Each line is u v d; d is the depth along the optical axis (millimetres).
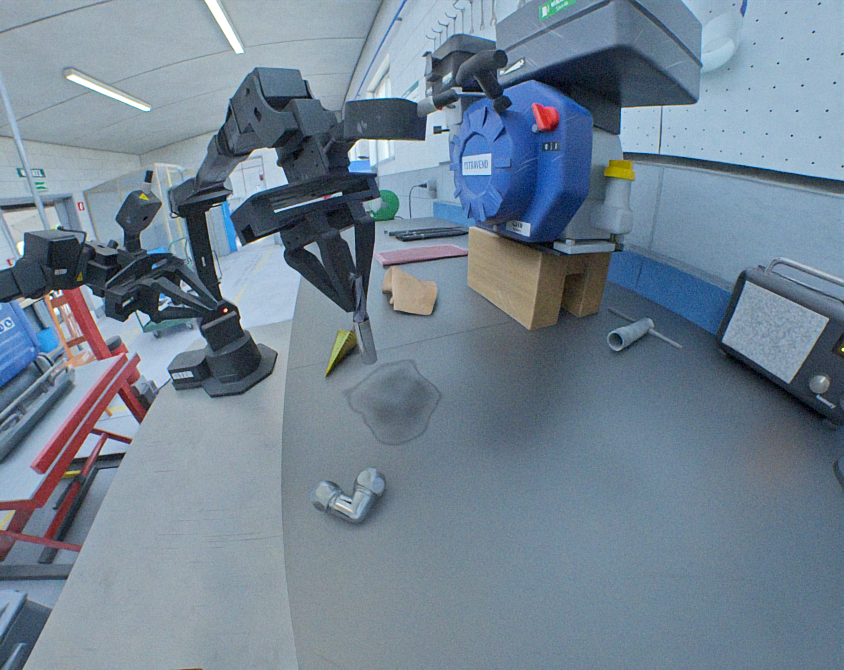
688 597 92
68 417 447
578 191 262
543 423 258
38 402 433
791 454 144
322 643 101
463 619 118
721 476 160
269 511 316
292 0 1266
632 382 295
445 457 233
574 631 99
